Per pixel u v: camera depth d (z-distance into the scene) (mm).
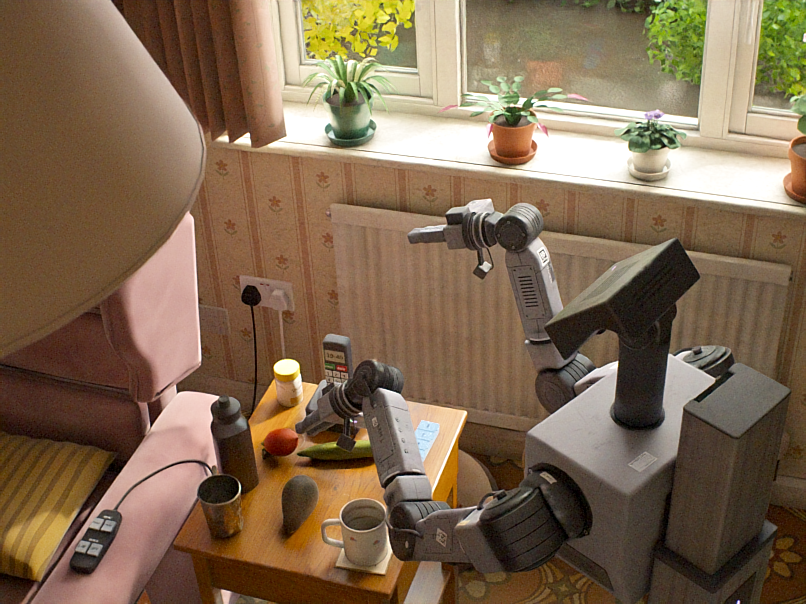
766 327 2689
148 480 2311
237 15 2574
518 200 2774
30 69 463
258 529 2223
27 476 2404
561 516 1697
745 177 2656
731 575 1704
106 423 2503
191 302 2400
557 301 2173
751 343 2729
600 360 2891
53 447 2483
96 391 2499
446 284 2910
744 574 1750
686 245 2702
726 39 2600
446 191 2821
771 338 2709
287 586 2209
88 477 2451
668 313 1652
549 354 2175
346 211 2866
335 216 2885
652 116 2595
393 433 2098
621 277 1654
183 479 2336
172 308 2346
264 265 3126
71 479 2421
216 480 2212
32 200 461
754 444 1591
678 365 1852
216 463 2449
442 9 2774
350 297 3021
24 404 2567
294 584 2198
